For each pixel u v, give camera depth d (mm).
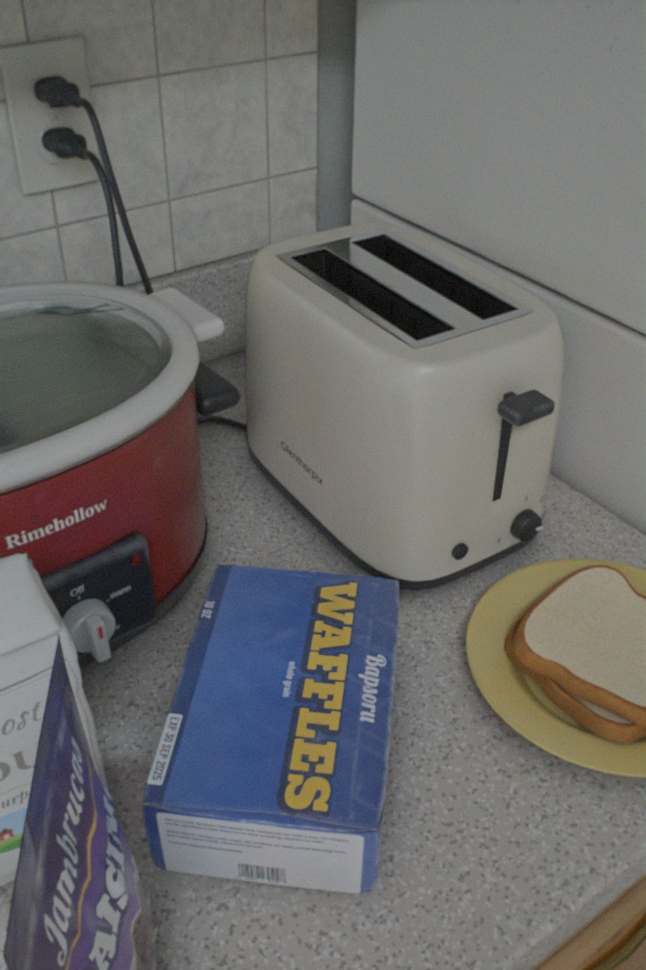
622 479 747
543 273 738
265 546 717
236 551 712
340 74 886
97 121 668
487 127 731
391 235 734
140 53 753
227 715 511
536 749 567
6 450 496
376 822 459
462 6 706
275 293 669
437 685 607
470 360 581
